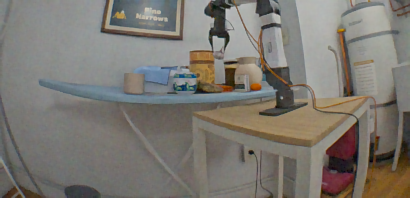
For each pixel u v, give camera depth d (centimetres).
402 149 84.1
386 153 84.9
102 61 90.1
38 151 51.2
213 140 95.3
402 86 85.2
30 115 59.0
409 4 125.2
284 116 46.1
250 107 65.1
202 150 52.0
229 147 96.5
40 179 40.3
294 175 86.1
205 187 46.3
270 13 66.7
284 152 29.1
